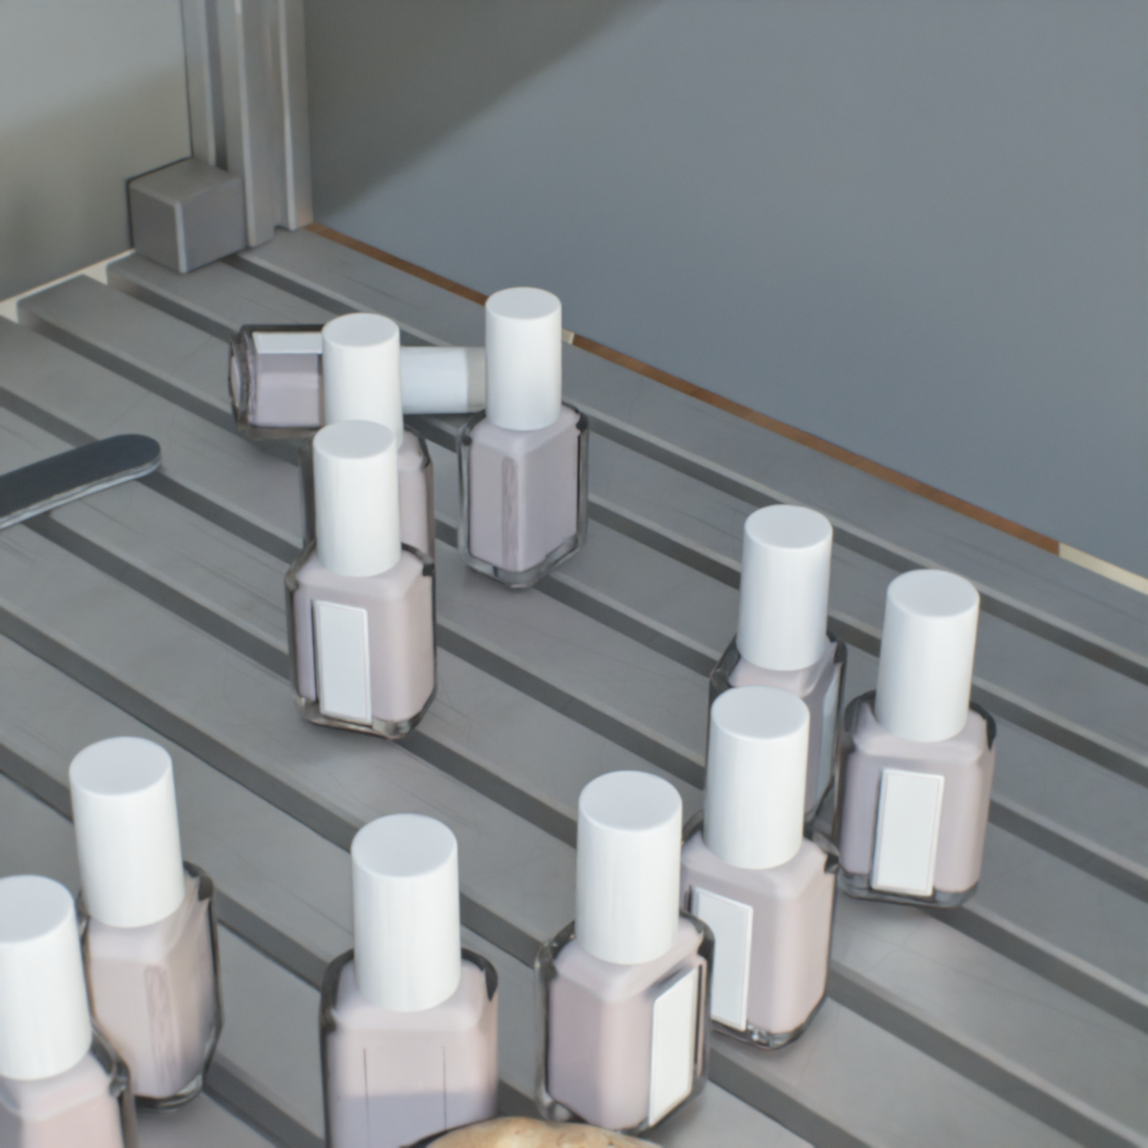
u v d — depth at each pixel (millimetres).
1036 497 711
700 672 671
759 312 757
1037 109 659
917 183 696
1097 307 671
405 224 853
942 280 703
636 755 627
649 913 486
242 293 840
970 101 672
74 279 848
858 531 718
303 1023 545
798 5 699
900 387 730
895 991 555
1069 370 686
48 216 833
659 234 772
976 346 705
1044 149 662
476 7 788
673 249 771
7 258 827
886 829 565
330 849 595
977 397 712
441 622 678
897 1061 536
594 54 761
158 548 706
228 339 826
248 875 586
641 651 665
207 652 663
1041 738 635
